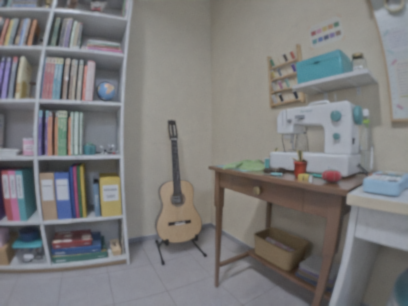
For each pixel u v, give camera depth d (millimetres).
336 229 465
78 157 1089
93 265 1131
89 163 1386
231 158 1669
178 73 1762
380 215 333
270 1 1209
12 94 901
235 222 1606
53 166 1253
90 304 794
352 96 801
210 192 1944
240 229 1546
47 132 1011
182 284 1050
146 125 1625
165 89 1703
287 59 1109
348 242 395
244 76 1509
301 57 1038
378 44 649
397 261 550
